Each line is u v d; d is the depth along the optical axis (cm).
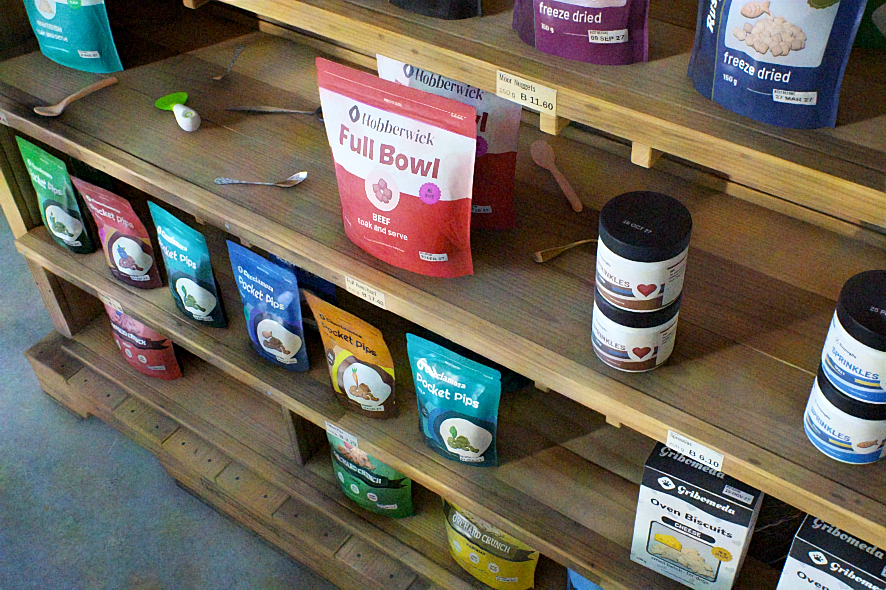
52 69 164.5
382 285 122.4
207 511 193.2
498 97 117.1
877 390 92.0
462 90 119.2
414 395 154.3
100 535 190.2
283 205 134.9
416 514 171.9
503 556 154.6
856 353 90.6
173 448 187.4
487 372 130.9
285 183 138.3
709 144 80.5
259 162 142.4
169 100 154.7
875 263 121.3
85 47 159.3
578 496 139.4
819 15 73.6
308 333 165.1
